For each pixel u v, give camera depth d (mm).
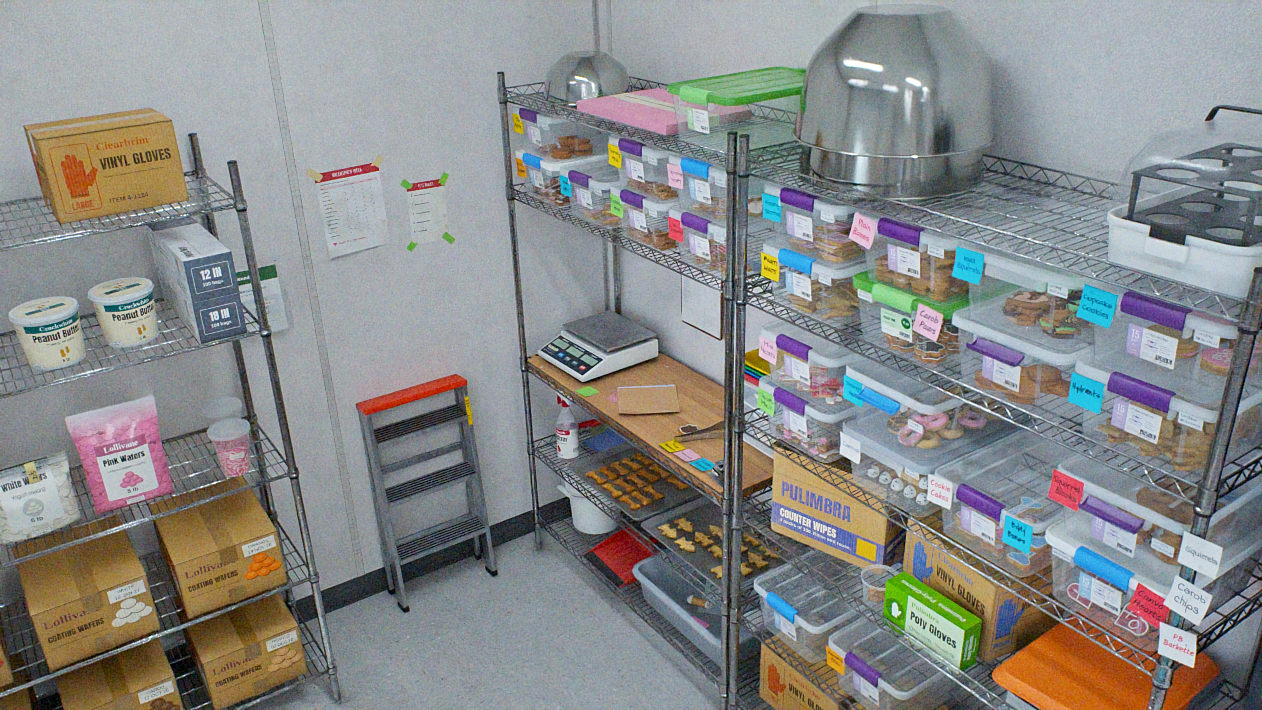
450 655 3594
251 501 3223
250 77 3042
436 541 3823
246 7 2971
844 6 2661
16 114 2740
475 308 3751
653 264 3739
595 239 3950
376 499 3740
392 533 3699
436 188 3500
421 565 4003
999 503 2085
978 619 2282
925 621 2343
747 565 3227
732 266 2584
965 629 2253
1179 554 1739
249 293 3241
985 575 2135
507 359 3907
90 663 2865
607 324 3766
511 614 3785
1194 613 1740
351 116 3252
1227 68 1921
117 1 2784
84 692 2997
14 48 2688
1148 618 1846
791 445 2801
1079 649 2209
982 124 2158
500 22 3429
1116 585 1885
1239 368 1575
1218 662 2261
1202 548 1703
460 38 3369
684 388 3510
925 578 2491
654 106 3002
